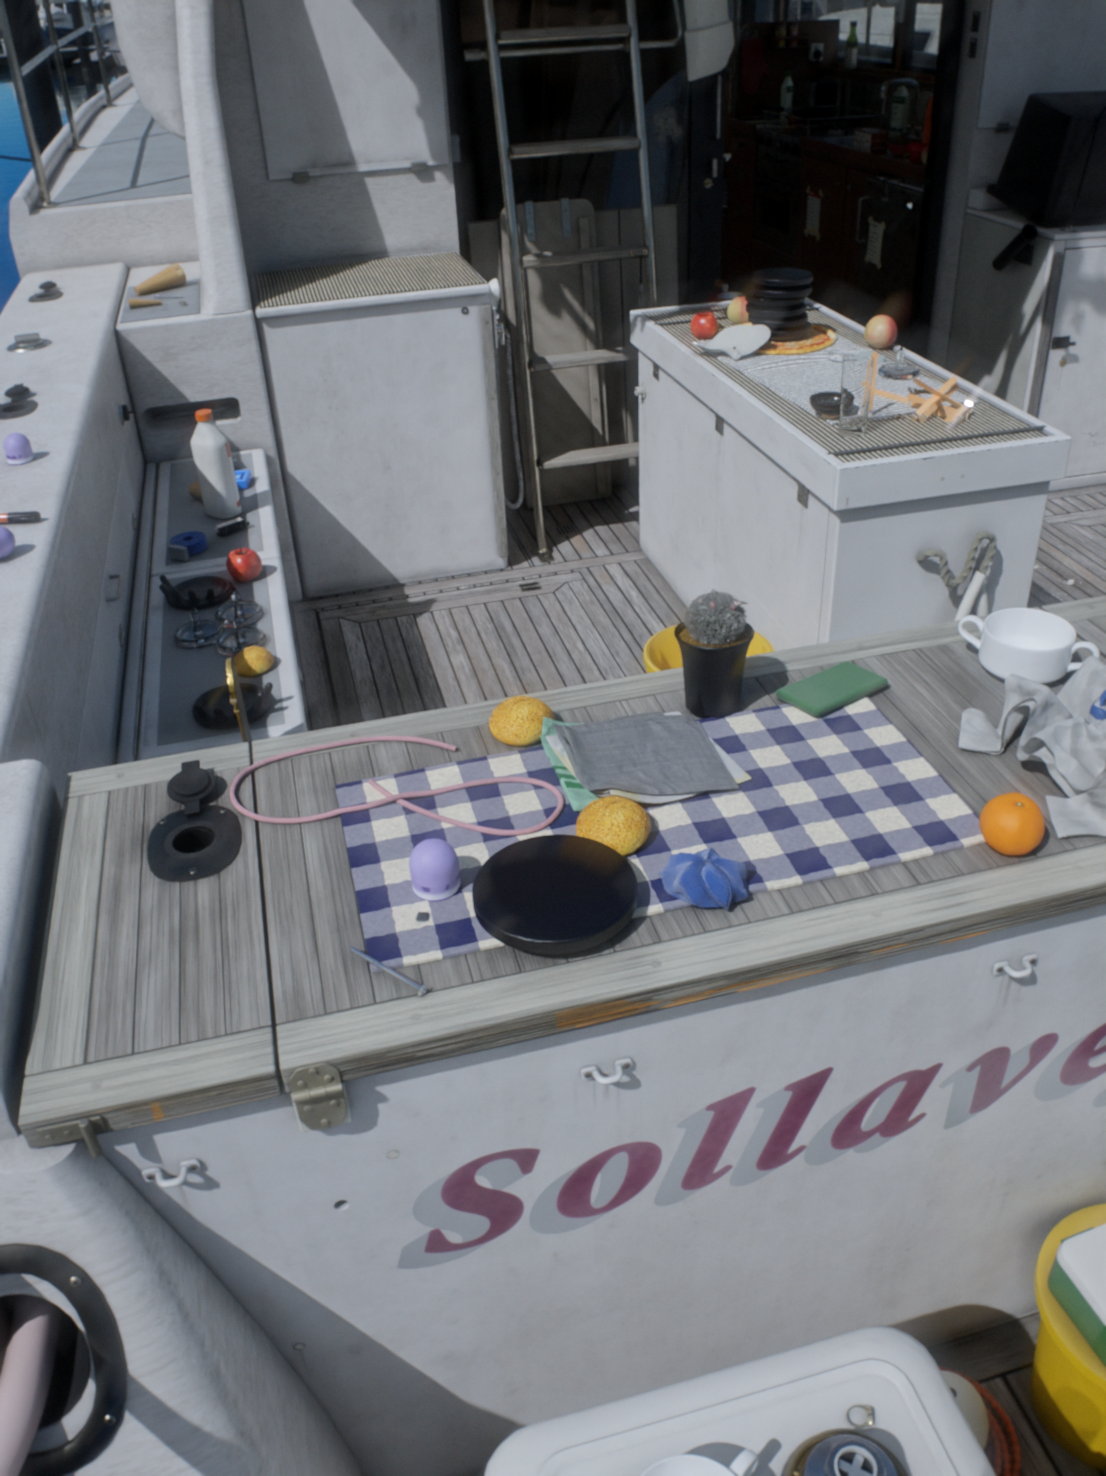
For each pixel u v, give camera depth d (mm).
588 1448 992
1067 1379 1341
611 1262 1233
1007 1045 1209
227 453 2696
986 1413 1364
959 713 1331
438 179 3402
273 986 1017
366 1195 1072
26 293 3237
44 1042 970
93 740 1789
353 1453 1313
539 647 3177
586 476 3976
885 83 4710
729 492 2863
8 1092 931
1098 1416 1325
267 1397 1082
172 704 2075
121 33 3058
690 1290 1304
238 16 3054
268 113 3188
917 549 2410
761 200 5478
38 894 1136
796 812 1184
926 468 2291
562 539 3756
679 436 3143
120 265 3496
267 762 1299
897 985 1108
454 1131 1056
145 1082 931
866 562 2395
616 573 3535
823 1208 1284
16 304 3126
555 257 3310
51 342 2746
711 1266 1288
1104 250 3517
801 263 5197
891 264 4376
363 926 1070
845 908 1070
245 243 3360
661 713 1339
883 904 1072
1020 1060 1229
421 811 1204
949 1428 994
